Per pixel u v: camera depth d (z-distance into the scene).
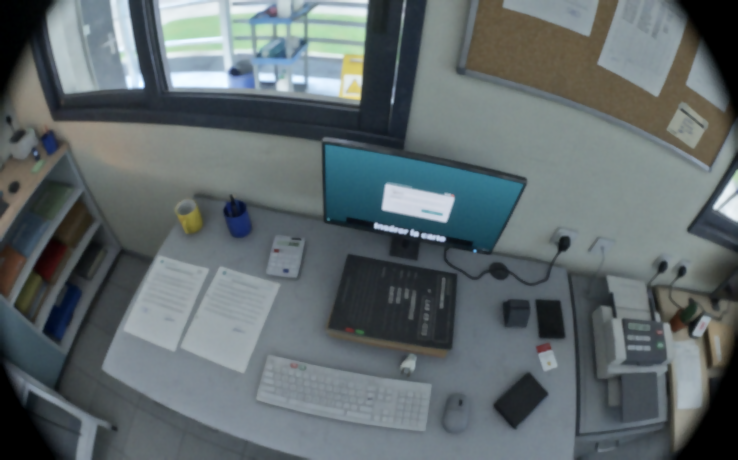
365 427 0.777
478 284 1.075
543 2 0.545
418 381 0.866
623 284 1.031
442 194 0.867
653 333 0.842
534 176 0.913
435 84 0.783
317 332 0.942
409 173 0.839
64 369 1.303
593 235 1.018
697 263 0.963
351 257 1.029
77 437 0.915
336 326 0.888
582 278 1.131
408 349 0.905
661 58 0.516
